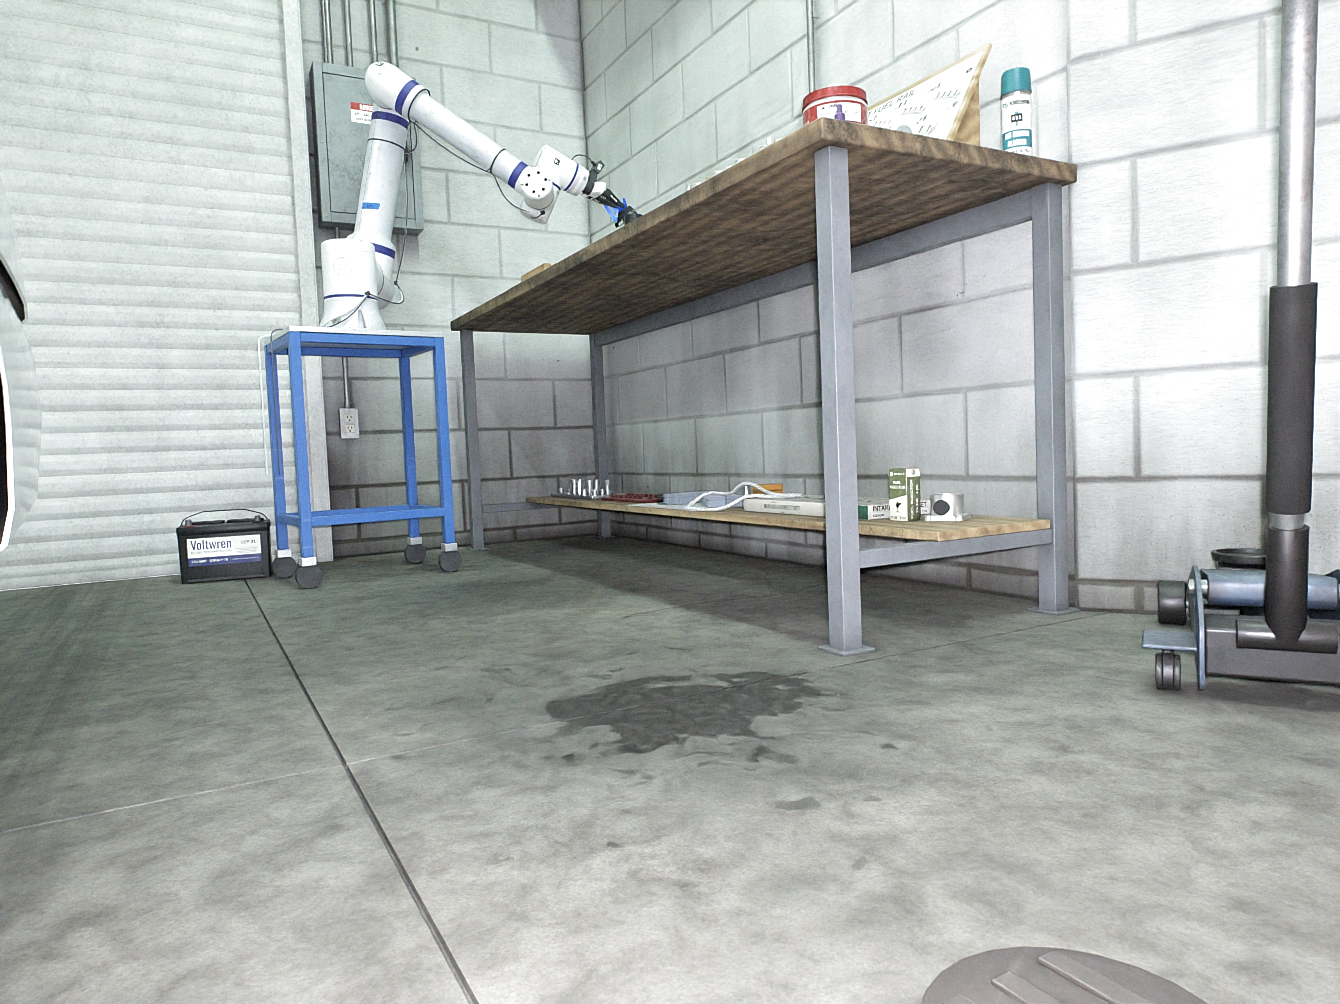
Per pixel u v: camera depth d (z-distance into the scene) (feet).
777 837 2.623
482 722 3.875
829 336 4.810
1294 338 3.170
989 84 6.243
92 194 9.349
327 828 2.817
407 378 9.778
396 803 3.000
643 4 10.567
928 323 6.887
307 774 3.314
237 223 10.018
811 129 4.684
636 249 6.989
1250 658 3.654
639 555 9.809
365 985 1.965
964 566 6.727
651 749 3.438
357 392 10.848
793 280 7.948
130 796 3.163
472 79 11.438
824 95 4.939
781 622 5.794
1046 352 5.664
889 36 7.065
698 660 4.848
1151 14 5.341
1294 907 2.130
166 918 2.293
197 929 2.232
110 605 7.702
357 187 10.464
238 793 3.150
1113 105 5.477
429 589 7.888
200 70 9.825
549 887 2.375
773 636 5.380
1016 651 4.763
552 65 11.967
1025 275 6.081
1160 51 5.329
